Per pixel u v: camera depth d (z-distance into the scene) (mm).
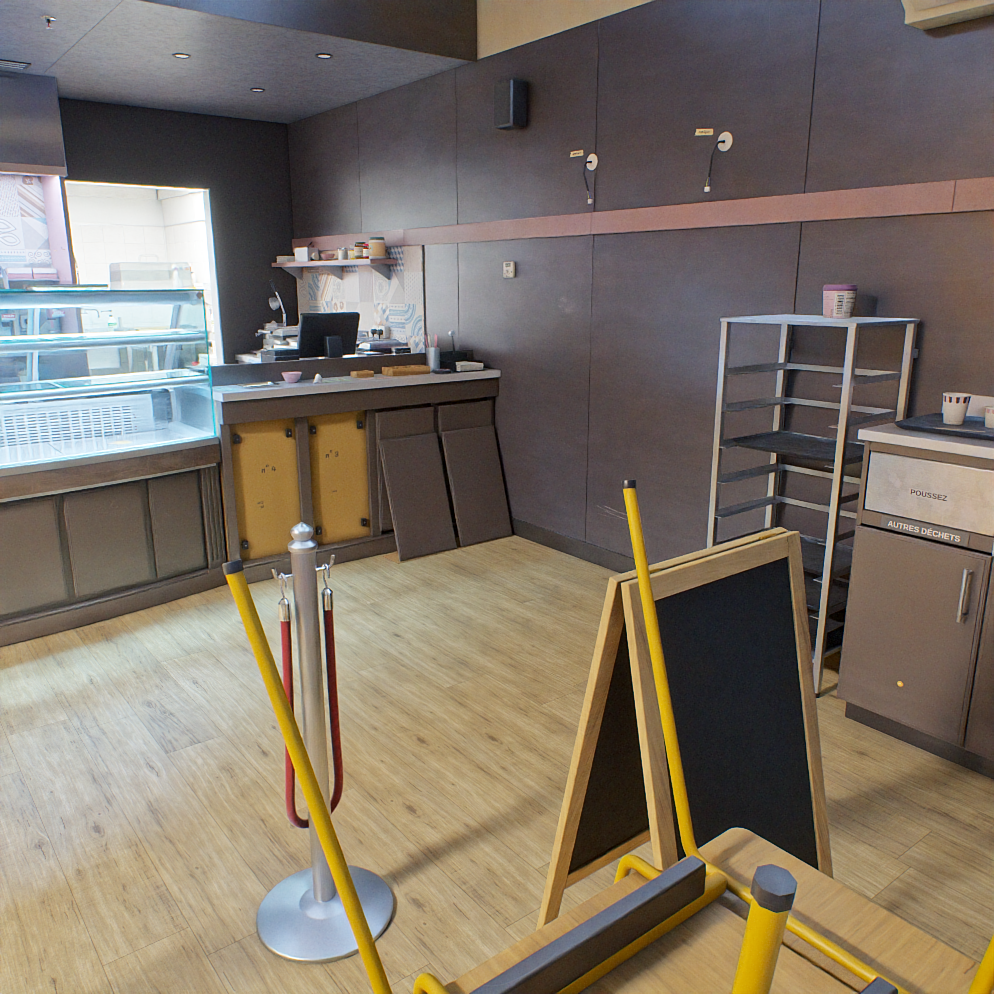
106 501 3657
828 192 3115
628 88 3793
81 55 4467
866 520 2662
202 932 1942
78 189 8392
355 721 2869
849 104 3020
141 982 1804
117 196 8619
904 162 2902
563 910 2006
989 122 2678
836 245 3141
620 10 3760
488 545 4768
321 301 6416
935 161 2823
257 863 2171
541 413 4617
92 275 8664
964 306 2823
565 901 2035
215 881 2106
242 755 2665
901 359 3017
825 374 3257
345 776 2551
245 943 1909
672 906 922
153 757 2655
